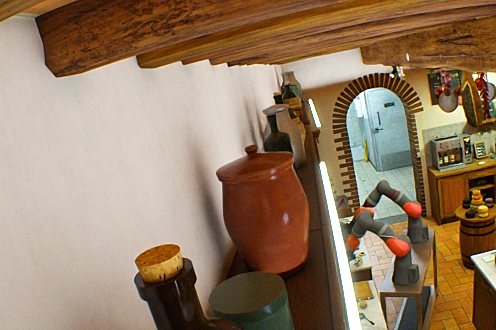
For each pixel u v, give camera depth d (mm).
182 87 924
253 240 853
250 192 835
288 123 1781
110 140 545
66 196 421
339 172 6598
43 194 383
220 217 1030
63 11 400
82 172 462
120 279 496
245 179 827
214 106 1207
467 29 1985
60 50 414
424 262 3618
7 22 359
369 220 3444
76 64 423
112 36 401
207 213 927
